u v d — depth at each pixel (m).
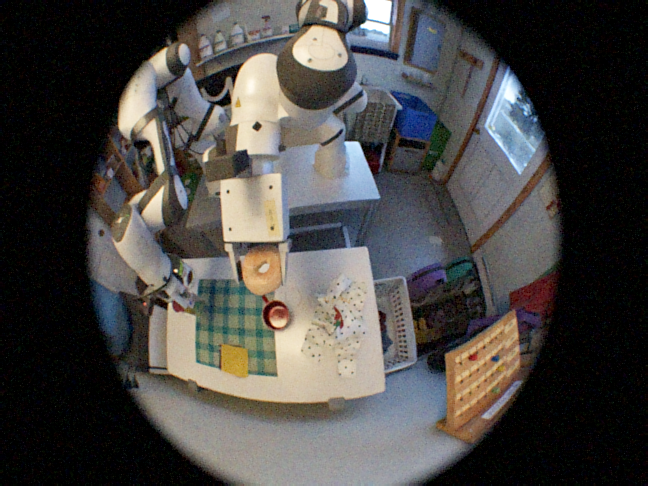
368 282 0.637
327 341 0.510
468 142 1.422
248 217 0.257
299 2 0.218
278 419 0.444
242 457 0.180
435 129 1.623
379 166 1.983
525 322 0.336
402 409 0.410
